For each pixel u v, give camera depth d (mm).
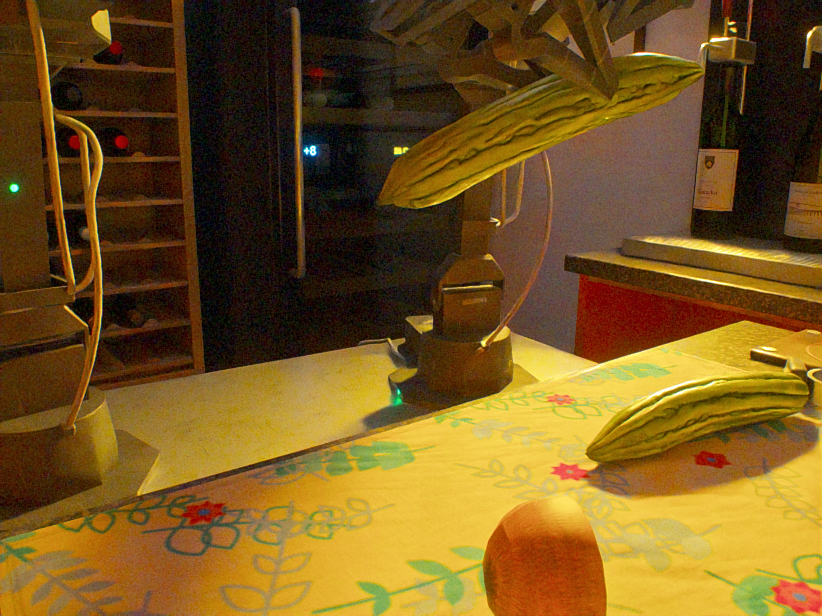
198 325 1793
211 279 1836
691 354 579
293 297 1464
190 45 1745
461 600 259
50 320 592
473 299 874
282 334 1472
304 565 279
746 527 309
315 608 253
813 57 1022
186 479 646
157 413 805
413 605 255
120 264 1911
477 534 304
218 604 253
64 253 553
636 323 1265
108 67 1533
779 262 909
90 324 1617
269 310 1516
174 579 268
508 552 219
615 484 351
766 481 353
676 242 1074
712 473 362
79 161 1537
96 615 244
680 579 271
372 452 386
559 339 1622
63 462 581
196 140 1796
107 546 288
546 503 231
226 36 1528
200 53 1688
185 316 1818
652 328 1302
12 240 554
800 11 1028
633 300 1243
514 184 1680
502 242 1745
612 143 1418
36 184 556
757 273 937
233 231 1644
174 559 281
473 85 760
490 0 273
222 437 742
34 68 524
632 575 274
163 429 759
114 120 1808
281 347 1487
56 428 573
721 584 267
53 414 597
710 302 960
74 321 611
